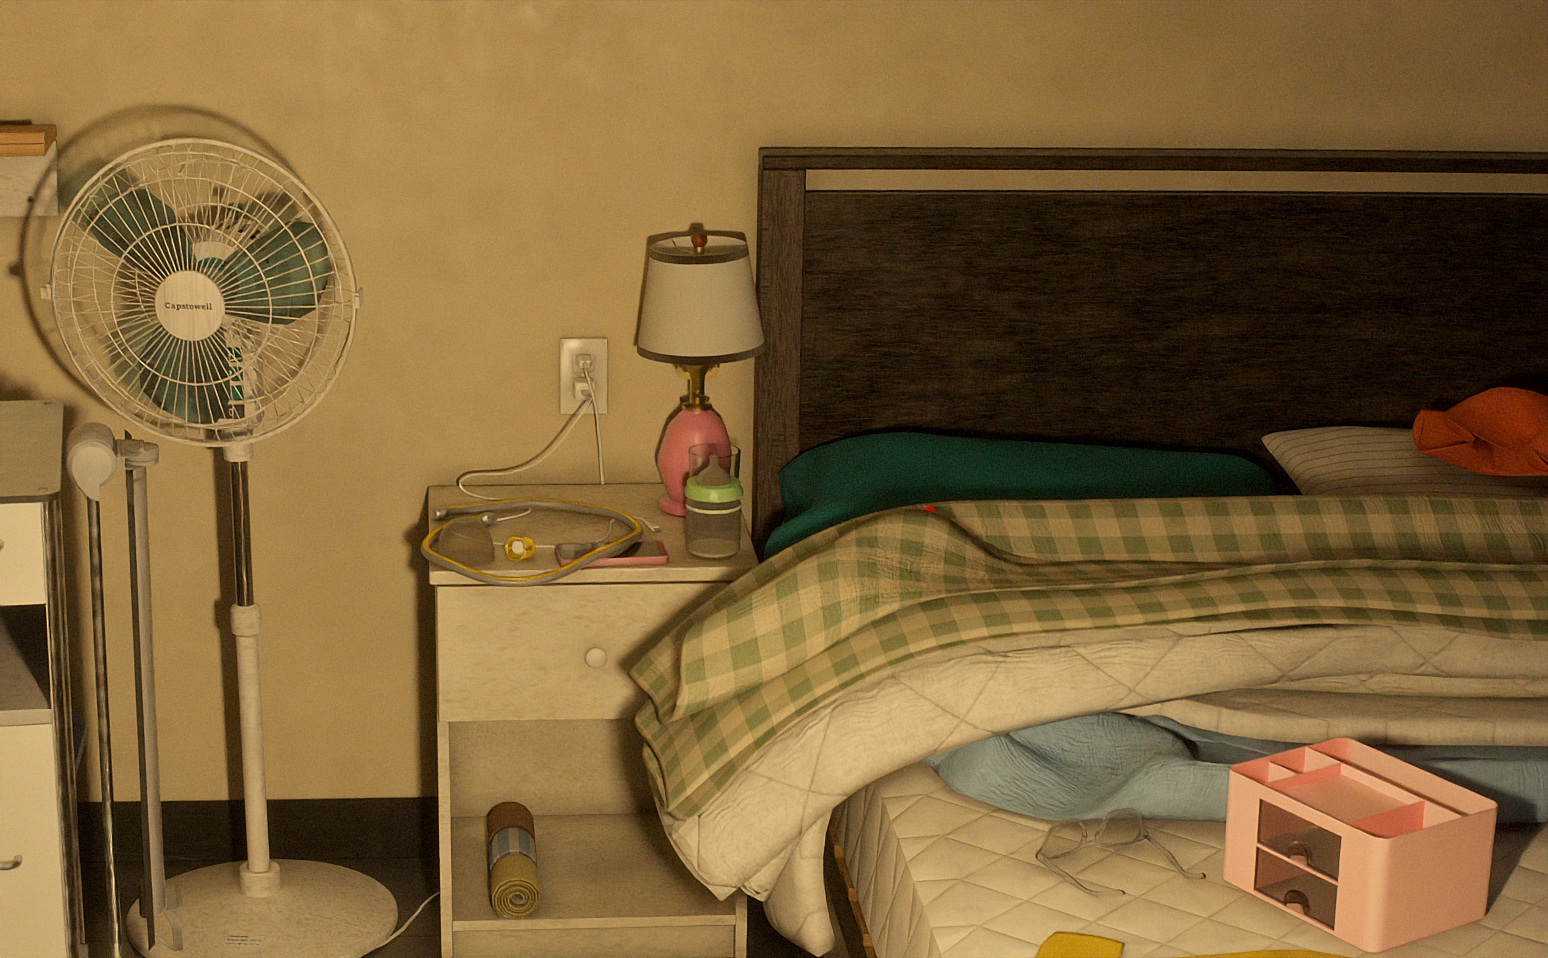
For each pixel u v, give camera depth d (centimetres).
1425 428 441.9
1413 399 468.8
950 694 351.5
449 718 426.9
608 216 453.2
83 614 461.6
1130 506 393.1
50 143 432.9
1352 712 368.5
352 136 445.8
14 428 383.0
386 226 450.1
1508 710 369.3
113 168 406.2
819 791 351.0
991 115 455.0
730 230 455.7
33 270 446.2
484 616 423.3
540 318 456.4
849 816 386.8
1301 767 334.6
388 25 441.9
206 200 446.1
